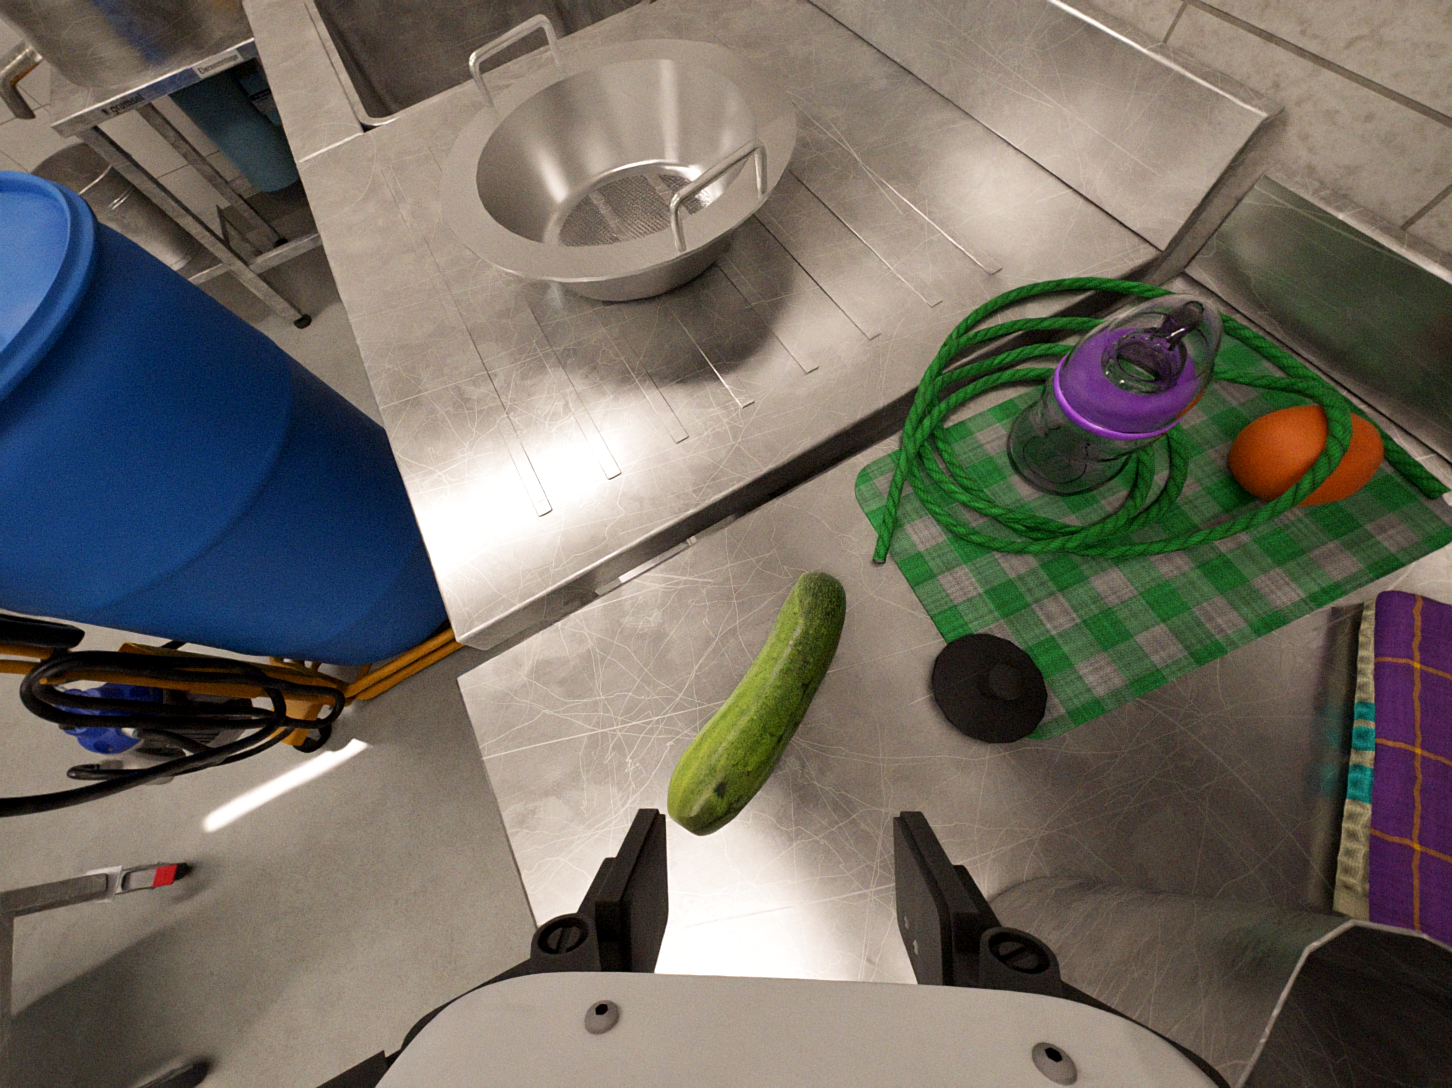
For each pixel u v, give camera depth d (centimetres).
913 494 36.6
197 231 148.5
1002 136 48.9
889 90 53.8
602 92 49.2
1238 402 36.2
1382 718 26.8
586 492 40.0
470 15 97.8
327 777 122.0
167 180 184.6
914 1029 6.2
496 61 104.9
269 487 75.7
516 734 33.8
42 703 71.5
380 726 125.1
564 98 48.7
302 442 80.2
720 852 29.9
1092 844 27.9
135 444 61.1
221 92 141.3
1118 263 42.1
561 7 100.7
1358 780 26.8
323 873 114.2
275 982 107.4
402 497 101.1
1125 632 31.5
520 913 106.8
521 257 39.3
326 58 70.7
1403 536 31.7
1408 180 30.4
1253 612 31.1
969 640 31.6
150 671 78.3
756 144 35.4
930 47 50.8
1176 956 14.8
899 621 33.5
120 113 123.7
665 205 51.0
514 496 40.6
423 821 115.8
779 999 6.7
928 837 12.3
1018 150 48.3
